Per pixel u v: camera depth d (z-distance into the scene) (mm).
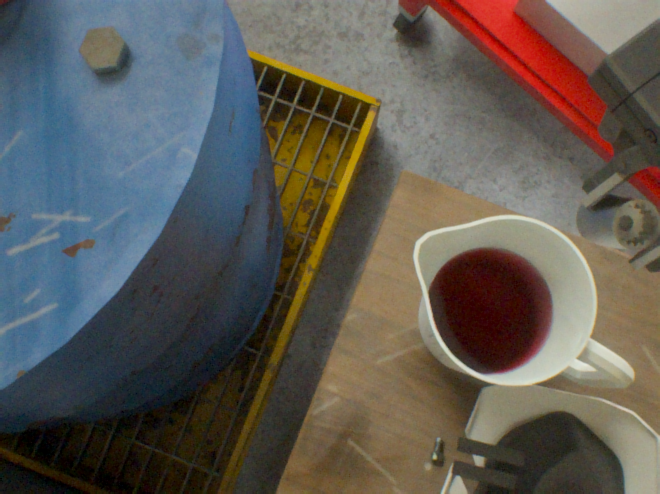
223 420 1587
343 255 1645
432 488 746
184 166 613
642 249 499
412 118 1685
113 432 1449
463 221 780
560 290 667
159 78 639
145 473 1462
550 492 654
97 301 598
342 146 1523
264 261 1186
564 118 1483
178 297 814
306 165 1658
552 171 1670
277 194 1489
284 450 1591
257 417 1491
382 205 1659
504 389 716
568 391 758
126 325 722
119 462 1575
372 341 764
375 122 1593
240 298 1156
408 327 766
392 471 748
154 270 678
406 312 768
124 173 628
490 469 676
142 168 629
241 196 881
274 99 1535
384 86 1694
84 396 855
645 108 354
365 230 1652
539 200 1662
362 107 1566
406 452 750
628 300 770
